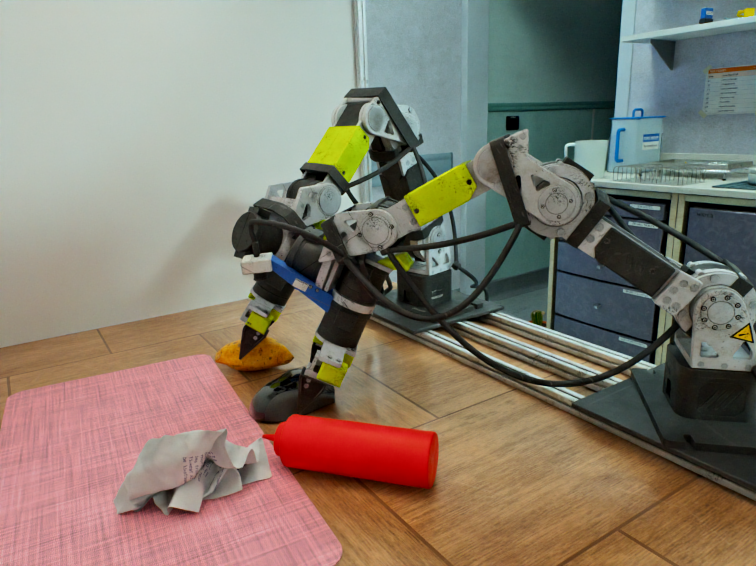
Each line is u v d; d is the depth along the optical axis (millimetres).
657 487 564
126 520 543
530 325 963
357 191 1335
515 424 690
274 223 661
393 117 873
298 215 782
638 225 1972
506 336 913
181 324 1091
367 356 908
